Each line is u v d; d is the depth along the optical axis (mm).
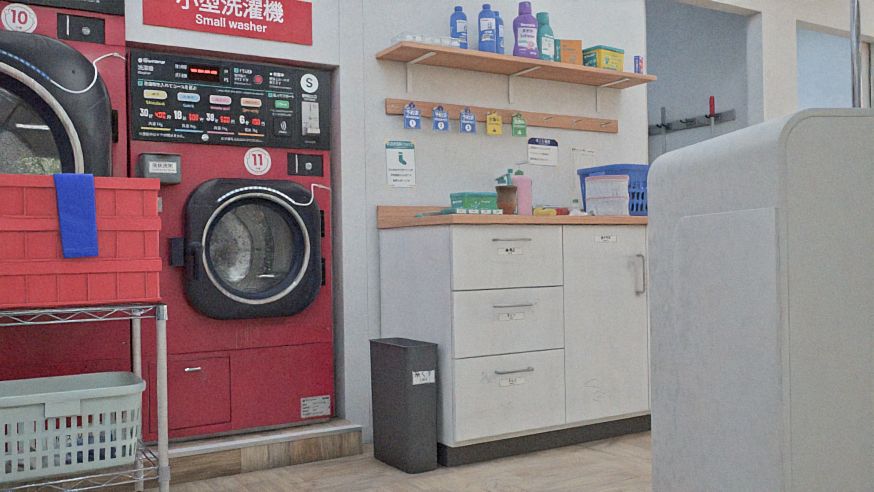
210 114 2659
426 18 3150
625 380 2954
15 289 1896
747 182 900
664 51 5023
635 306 2985
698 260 1022
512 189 2868
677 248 1087
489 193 3085
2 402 1874
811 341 839
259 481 2507
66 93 2371
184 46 2658
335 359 3023
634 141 3734
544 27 3294
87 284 1977
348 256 2963
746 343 901
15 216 1895
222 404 2682
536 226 2744
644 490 2345
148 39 2598
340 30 2956
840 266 843
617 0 3687
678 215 1091
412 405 2552
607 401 2907
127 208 2030
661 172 1150
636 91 3744
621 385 2944
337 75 2971
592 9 3606
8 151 2951
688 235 1051
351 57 2978
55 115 2368
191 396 2629
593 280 2877
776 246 836
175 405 2602
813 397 839
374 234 3020
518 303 2700
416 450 2560
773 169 844
